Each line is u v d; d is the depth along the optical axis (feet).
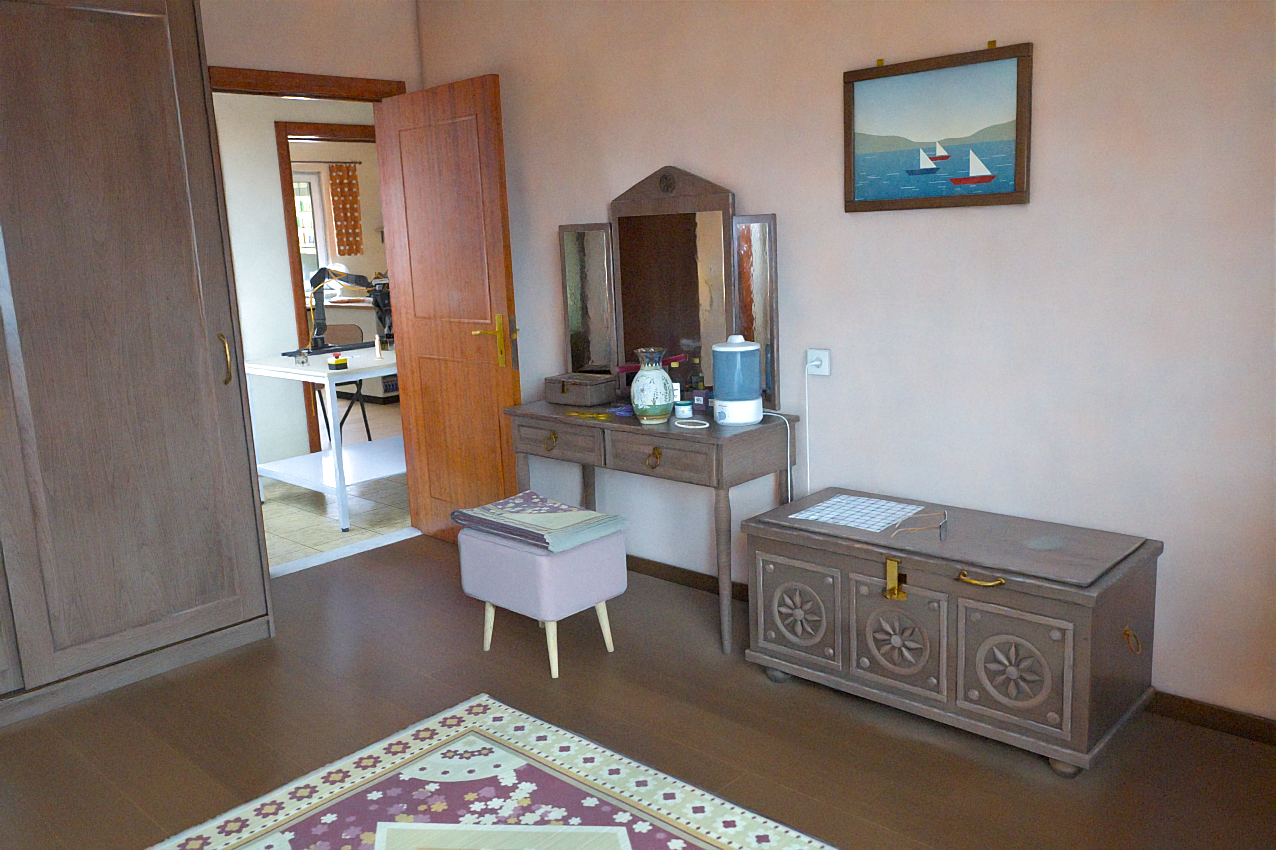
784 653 10.194
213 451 11.681
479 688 10.716
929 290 10.399
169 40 10.902
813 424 11.664
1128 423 9.269
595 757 9.148
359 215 37.327
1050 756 8.394
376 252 38.333
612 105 12.984
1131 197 8.934
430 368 15.361
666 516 13.542
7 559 10.229
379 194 38.197
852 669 9.647
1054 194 9.383
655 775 8.801
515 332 13.906
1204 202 8.549
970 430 10.345
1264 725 8.860
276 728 10.048
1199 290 8.685
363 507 18.187
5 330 10.051
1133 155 8.866
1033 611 8.326
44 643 10.551
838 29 10.617
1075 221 9.294
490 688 10.704
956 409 10.412
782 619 10.170
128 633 11.161
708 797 8.424
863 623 9.504
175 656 11.599
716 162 11.996
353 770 9.127
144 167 10.836
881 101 10.357
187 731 10.075
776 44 11.163
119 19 10.536
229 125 18.931
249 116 19.190
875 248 10.744
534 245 14.459
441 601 13.321
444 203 14.406
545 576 10.462
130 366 10.920
